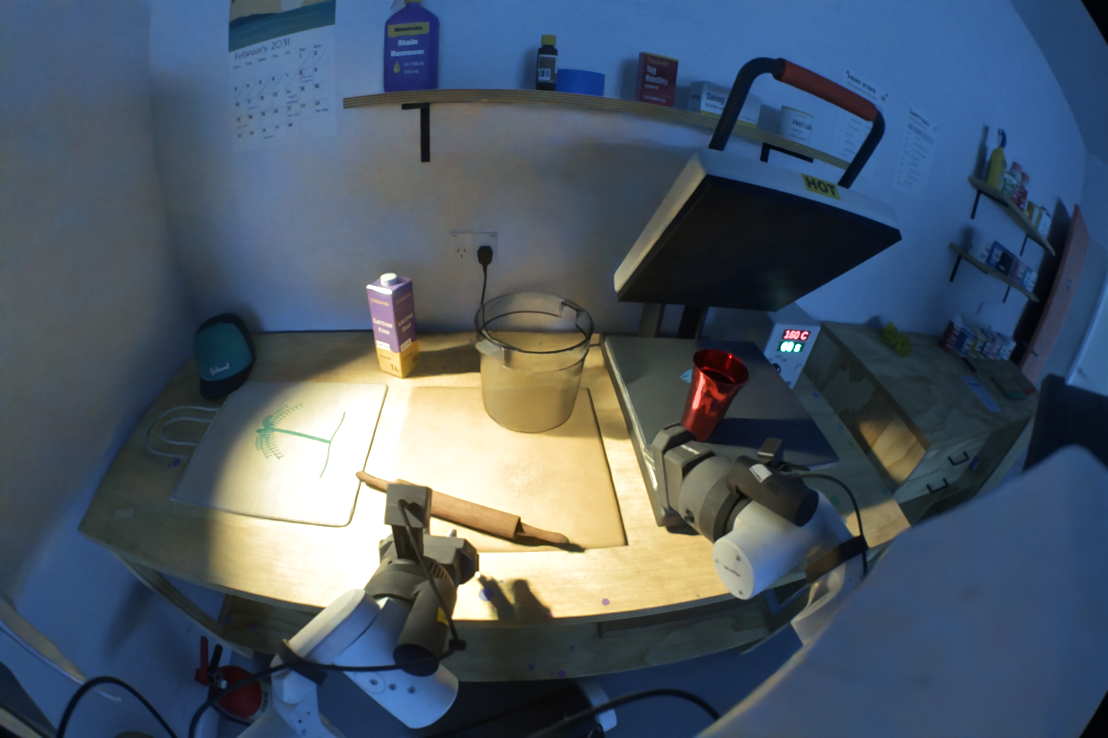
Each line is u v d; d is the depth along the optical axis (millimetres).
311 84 678
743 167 403
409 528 310
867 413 928
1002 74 464
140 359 737
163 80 557
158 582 609
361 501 637
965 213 883
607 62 716
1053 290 873
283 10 550
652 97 664
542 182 881
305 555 537
